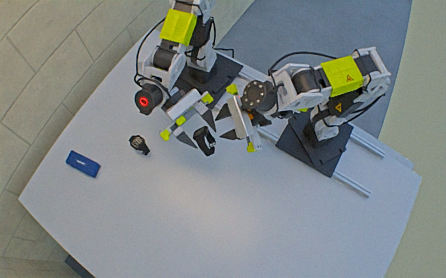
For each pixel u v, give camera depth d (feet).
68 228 2.843
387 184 2.936
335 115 2.455
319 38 6.937
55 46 2.775
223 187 2.990
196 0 2.153
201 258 2.735
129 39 3.930
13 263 3.333
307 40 6.909
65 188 3.009
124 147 3.173
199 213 2.899
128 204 2.941
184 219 2.879
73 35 2.938
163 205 2.934
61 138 3.235
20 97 2.645
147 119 3.289
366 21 7.211
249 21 7.159
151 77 2.358
